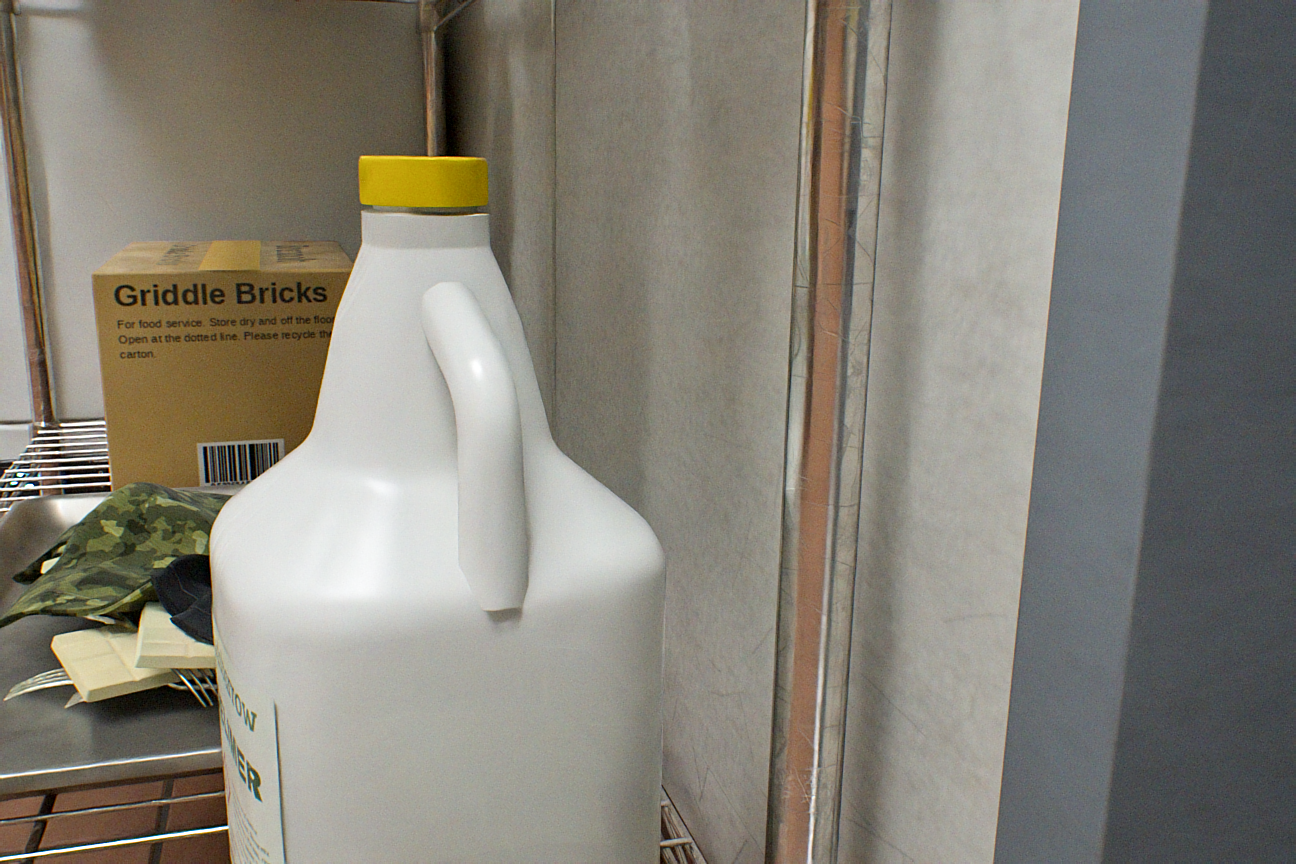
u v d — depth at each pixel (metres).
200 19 1.243
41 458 1.243
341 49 1.290
